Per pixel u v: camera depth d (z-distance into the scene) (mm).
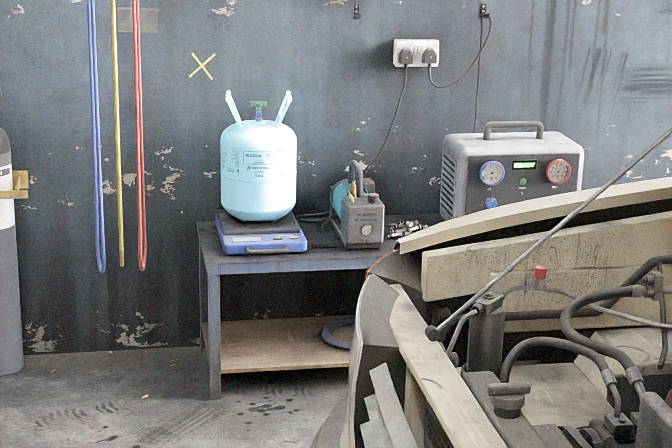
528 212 2253
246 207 3746
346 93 3986
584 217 2406
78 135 3868
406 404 1971
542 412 2105
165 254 4044
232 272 3650
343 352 3898
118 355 4080
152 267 4049
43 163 3876
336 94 3981
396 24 3945
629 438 1890
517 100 4101
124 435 3536
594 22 4066
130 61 3826
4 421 3604
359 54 3953
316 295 4188
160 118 3899
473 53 4022
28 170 3874
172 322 4123
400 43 3920
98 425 3592
